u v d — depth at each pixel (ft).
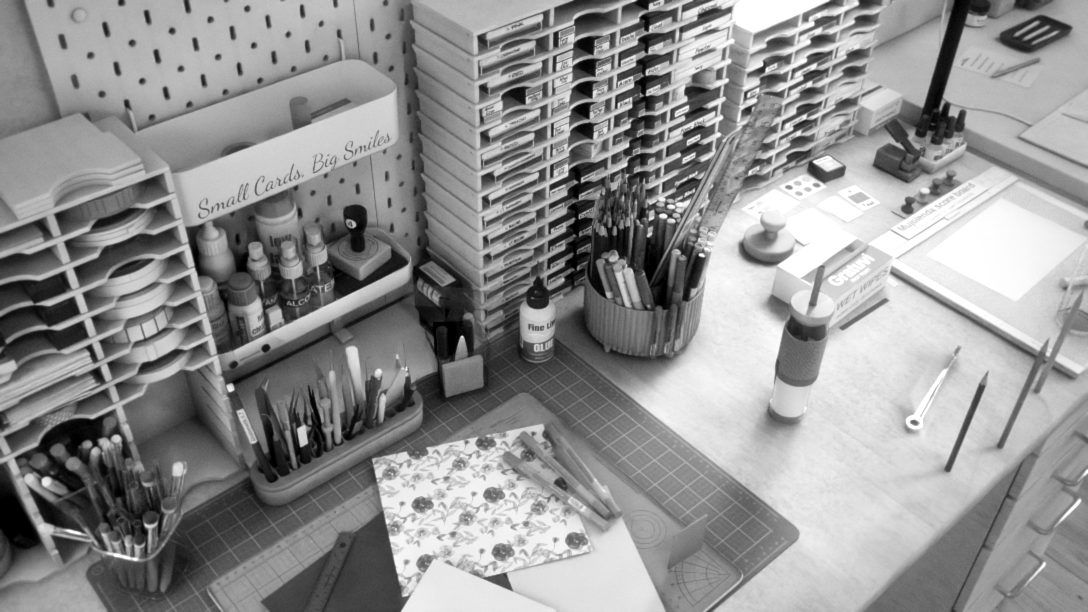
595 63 4.046
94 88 3.230
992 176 5.459
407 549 3.616
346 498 3.804
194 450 3.953
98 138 3.052
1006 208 5.264
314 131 3.468
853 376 4.361
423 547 3.624
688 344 4.487
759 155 5.260
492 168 3.932
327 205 4.100
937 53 6.516
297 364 4.326
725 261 4.931
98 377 3.308
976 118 5.923
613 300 4.234
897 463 4.004
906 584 5.737
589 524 3.717
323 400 3.721
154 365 3.488
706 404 4.218
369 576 3.533
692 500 3.833
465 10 3.649
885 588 3.697
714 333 4.544
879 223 5.191
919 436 4.113
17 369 3.112
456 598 3.447
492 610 3.415
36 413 3.135
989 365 4.430
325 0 3.622
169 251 3.194
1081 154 5.619
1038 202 5.317
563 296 4.710
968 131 5.845
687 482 3.896
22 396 3.091
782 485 3.909
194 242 3.769
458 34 3.612
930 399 4.225
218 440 3.985
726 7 4.402
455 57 3.688
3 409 3.087
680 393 4.262
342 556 3.584
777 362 3.981
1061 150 5.646
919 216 5.161
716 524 3.753
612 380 4.310
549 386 4.262
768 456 4.016
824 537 3.733
